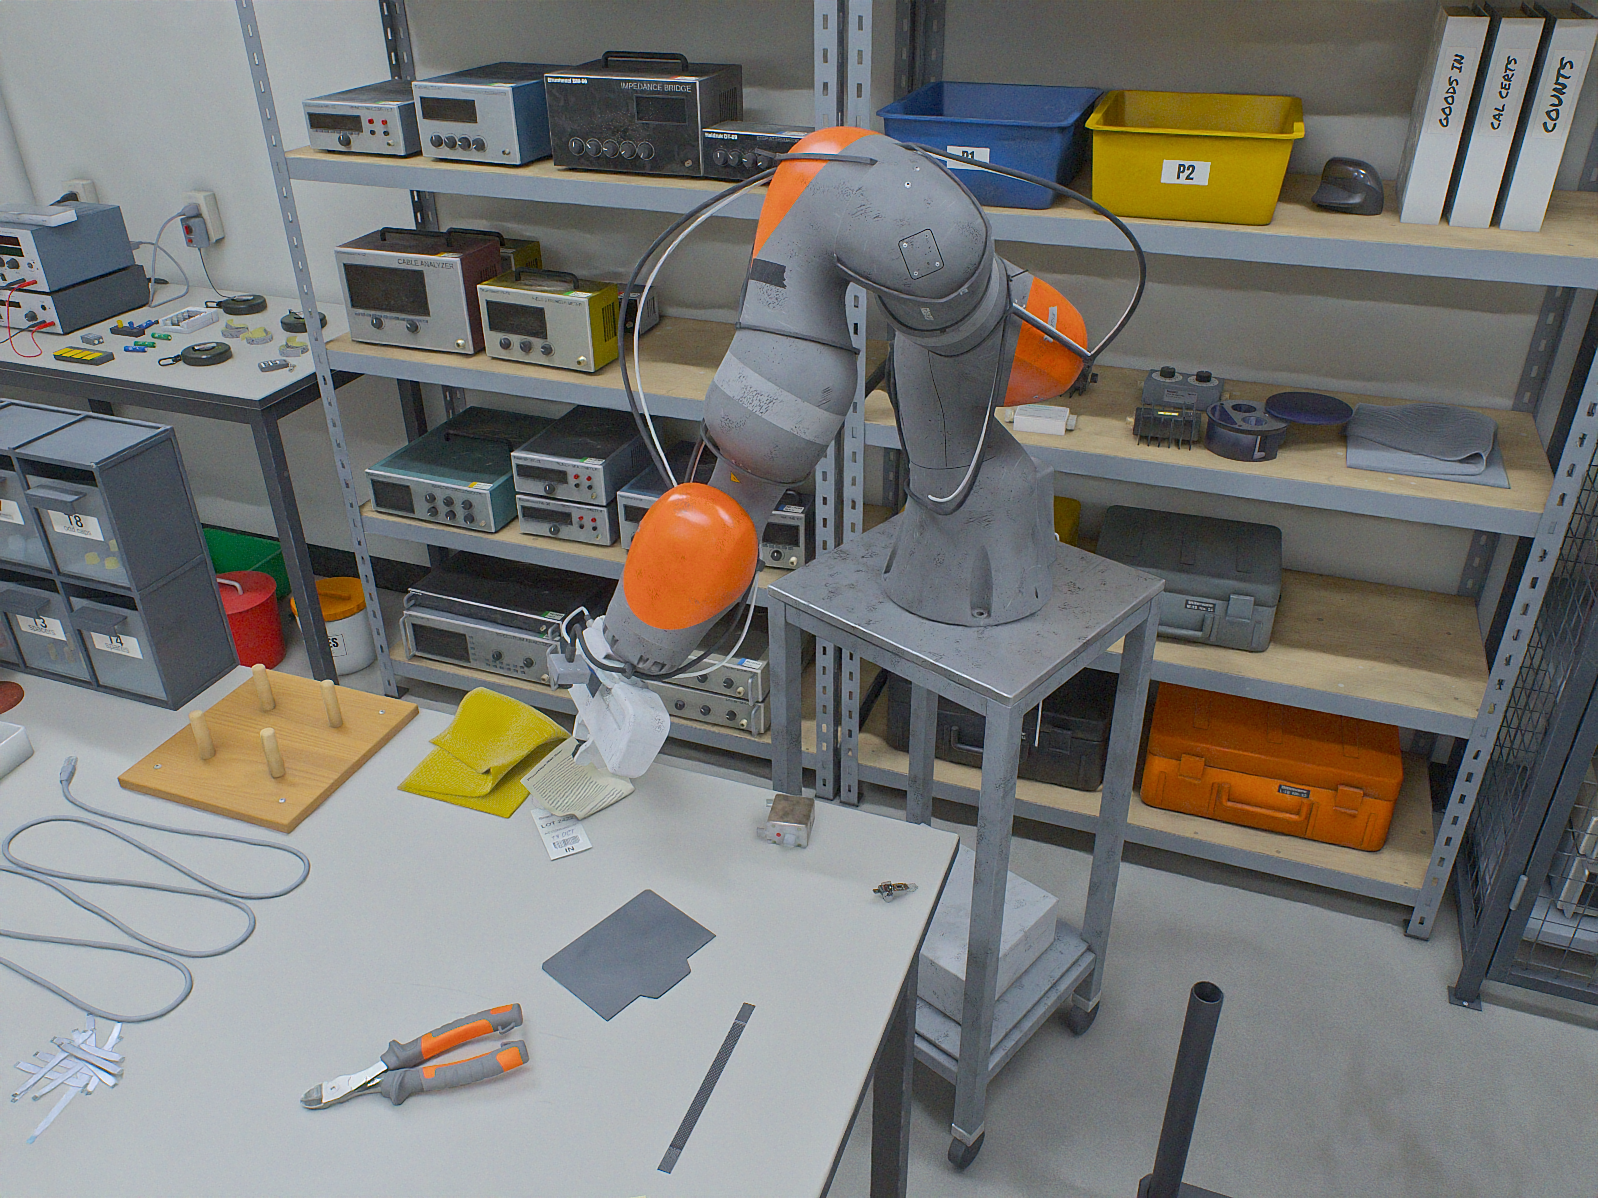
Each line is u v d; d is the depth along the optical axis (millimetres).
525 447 2720
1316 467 2123
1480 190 1901
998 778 1602
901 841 1349
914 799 2294
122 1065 1106
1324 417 2136
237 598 3176
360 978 1189
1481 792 2569
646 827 1372
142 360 2837
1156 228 1970
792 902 1271
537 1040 1124
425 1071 1069
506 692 3000
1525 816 2071
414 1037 1128
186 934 1240
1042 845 2659
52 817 1388
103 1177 1012
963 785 2647
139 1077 1094
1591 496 2362
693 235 2757
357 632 3203
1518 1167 2000
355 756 1461
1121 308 2503
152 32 3004
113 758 1487
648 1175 1008
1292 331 2409
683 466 2759
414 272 2570
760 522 1367
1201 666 2316
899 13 2383
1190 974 2348
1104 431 2265
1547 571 2007
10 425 1502
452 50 2750
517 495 2741
